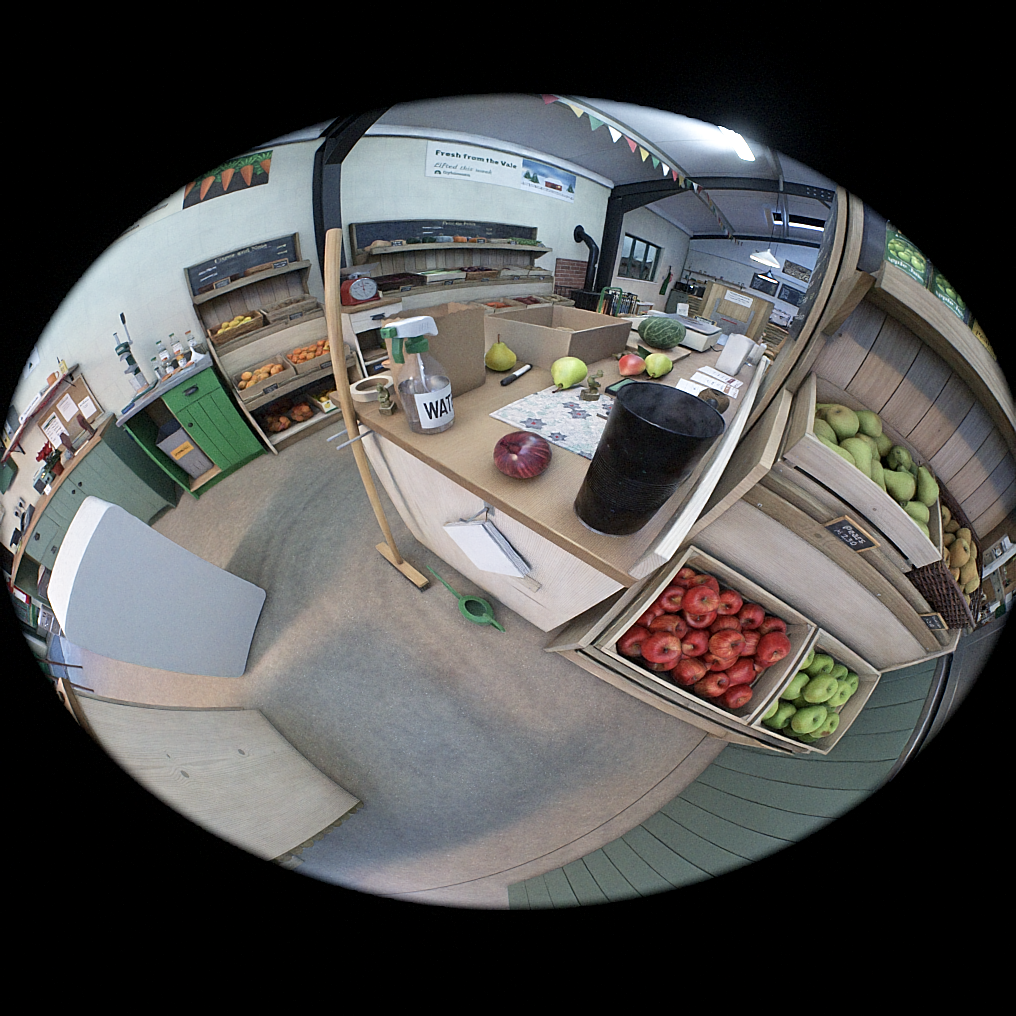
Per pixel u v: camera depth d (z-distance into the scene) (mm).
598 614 660
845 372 321
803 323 330
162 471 1317
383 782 544
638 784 555
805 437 286
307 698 759
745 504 425
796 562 404
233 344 1081
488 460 448
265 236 699
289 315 1214
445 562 1221
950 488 191
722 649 405
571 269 2851
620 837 316
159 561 502
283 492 1433
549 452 385
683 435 202
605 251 2808
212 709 441
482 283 2016
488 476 426
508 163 906
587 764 652
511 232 1876
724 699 389
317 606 1038
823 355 337
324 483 1486
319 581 1115
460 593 1132
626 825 379
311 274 1243
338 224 887
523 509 389
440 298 1904
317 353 1437
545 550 476
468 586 1154
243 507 1347
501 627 909
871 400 307
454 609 1086
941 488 207
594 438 488
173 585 544
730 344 728
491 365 630
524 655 973
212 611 697
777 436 373
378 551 1236
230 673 680
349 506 1390
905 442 263
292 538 1245
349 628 993
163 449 1024
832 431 312
